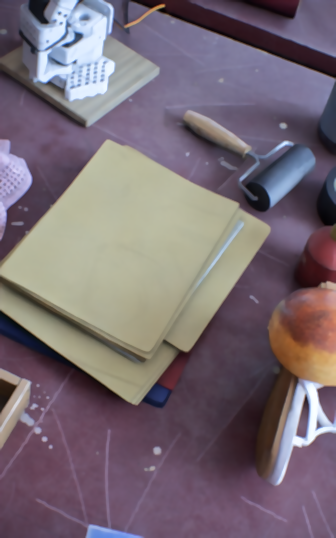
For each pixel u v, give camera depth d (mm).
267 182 948
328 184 965
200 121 1020
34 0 927
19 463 727
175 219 900
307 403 818
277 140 1060
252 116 1081
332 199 951
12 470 722
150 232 882
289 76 1149
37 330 791
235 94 1104
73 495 718
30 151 970
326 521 743
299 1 1172
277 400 751
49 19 916
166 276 847
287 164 973
